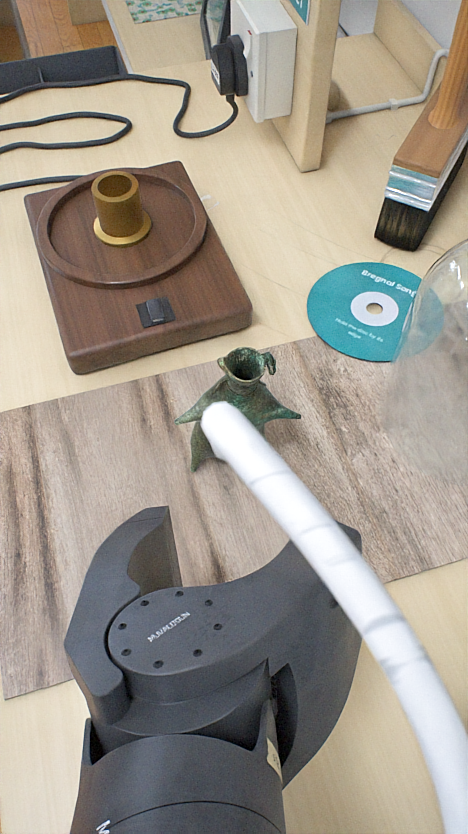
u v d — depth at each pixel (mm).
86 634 215
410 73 740
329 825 356
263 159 667
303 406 501
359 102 720
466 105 559
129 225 546
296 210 625
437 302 555
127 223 544
